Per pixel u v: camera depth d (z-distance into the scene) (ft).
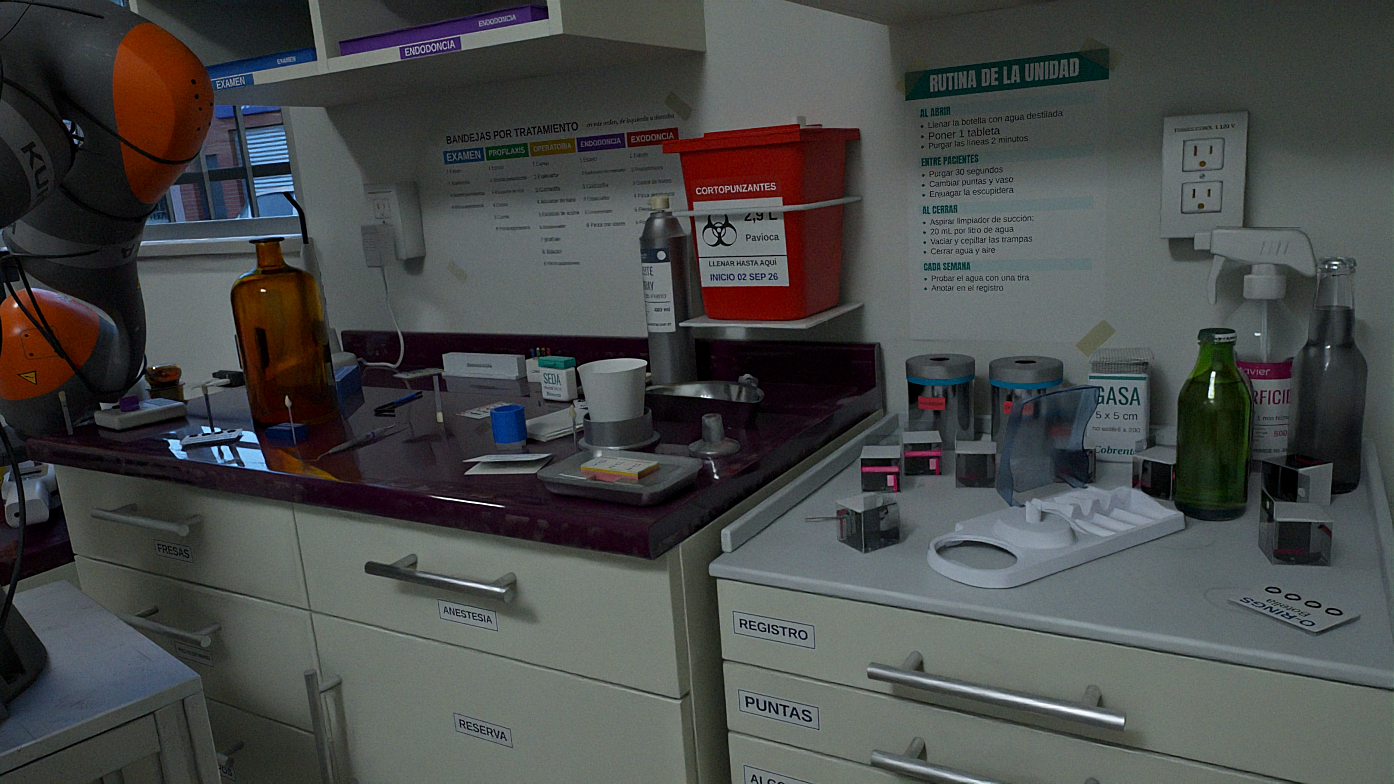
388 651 3.235
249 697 3.725
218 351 6.050
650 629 2.641
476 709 3.077
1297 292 3.116
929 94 3.546
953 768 2.295
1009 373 3.273
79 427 4.128
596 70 4.232
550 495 2.763
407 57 3.532
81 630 3.191
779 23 3.772
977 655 2.305
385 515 2.963
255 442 3.639
